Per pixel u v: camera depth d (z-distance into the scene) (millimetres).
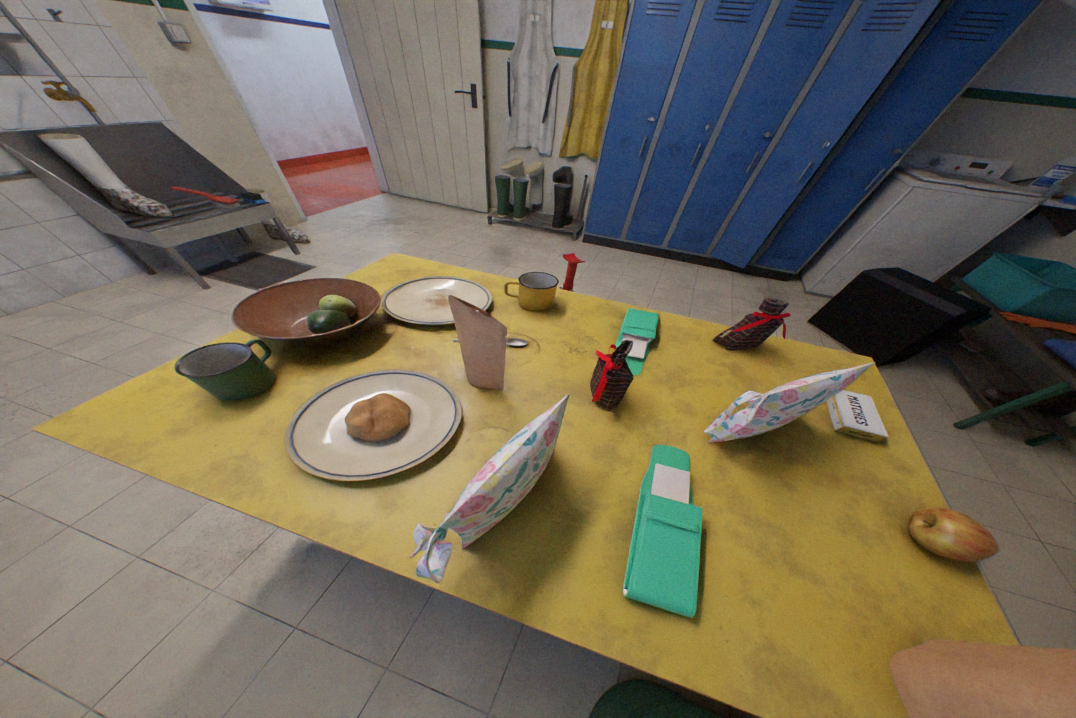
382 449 473
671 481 461
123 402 501
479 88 2359
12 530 922
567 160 2729
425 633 830
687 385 632
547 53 2207
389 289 764
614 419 555
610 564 390
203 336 1568
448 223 2880
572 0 2015
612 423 548
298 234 2328
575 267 1511
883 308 1716
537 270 2356
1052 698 247
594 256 2615
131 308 1678
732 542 421
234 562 909
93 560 886
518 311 773
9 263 1513
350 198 3149
